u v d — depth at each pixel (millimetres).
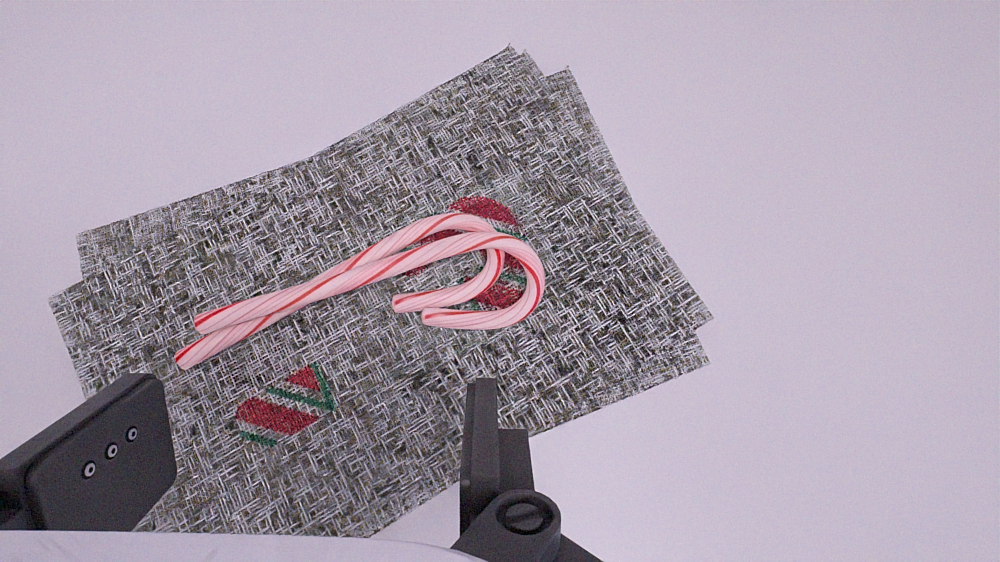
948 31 267
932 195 242
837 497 206
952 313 226
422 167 242
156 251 231
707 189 243
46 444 98
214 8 272
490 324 214
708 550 200
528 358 218
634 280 229
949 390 217
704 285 230
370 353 218
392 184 242
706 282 230
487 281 219
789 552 200
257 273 228
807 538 202
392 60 263
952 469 208
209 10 271
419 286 226
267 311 209
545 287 227
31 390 218
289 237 232
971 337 223
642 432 213
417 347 219
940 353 221
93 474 107
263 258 230
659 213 239
